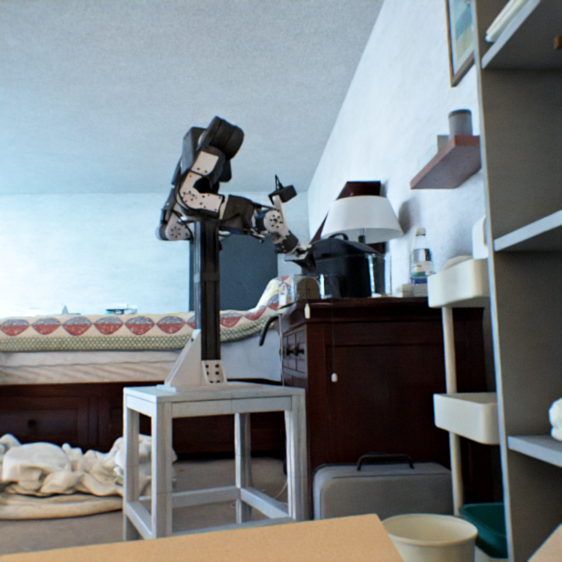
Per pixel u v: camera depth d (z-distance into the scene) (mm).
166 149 5310
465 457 1656
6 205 6608
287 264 6686
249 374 3108
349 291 2196
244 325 3168
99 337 3117
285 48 3597
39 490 2171
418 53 2564
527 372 987
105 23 3283
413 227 2682
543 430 976
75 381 3128
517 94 1045
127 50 3578
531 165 1031
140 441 2455
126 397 1773
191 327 3150
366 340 1674
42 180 6148
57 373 3127
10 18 3213
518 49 979
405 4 2748
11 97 4183
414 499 1401
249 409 1499
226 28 3361
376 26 3324
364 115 3680
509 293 1001
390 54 3032
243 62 3758
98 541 1809
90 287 6545
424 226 2522
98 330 3122
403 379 1674
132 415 1780
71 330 3123
